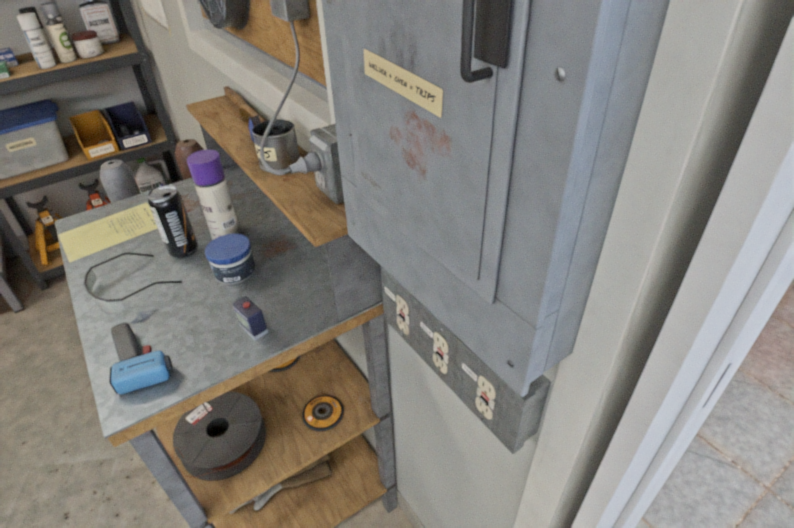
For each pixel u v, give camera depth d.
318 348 1.373
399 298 0.794
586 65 0.309
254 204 1.252
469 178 0.442
